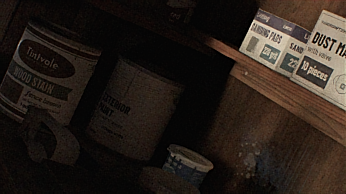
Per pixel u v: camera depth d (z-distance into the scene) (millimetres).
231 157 1441
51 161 1129
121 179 1332
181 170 1295
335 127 1192
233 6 1613
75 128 1546
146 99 1471
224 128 1493
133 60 1535
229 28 1598
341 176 1170
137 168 1462
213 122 1534
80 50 1373
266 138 1368
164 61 1722
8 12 1517
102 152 1455
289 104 1312
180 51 1731
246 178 1379
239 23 1571
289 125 1323
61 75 1373
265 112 1396
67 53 1364
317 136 1250
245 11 1566
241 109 1465
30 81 1370
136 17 1463
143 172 960
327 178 1196
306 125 1284
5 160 1128
